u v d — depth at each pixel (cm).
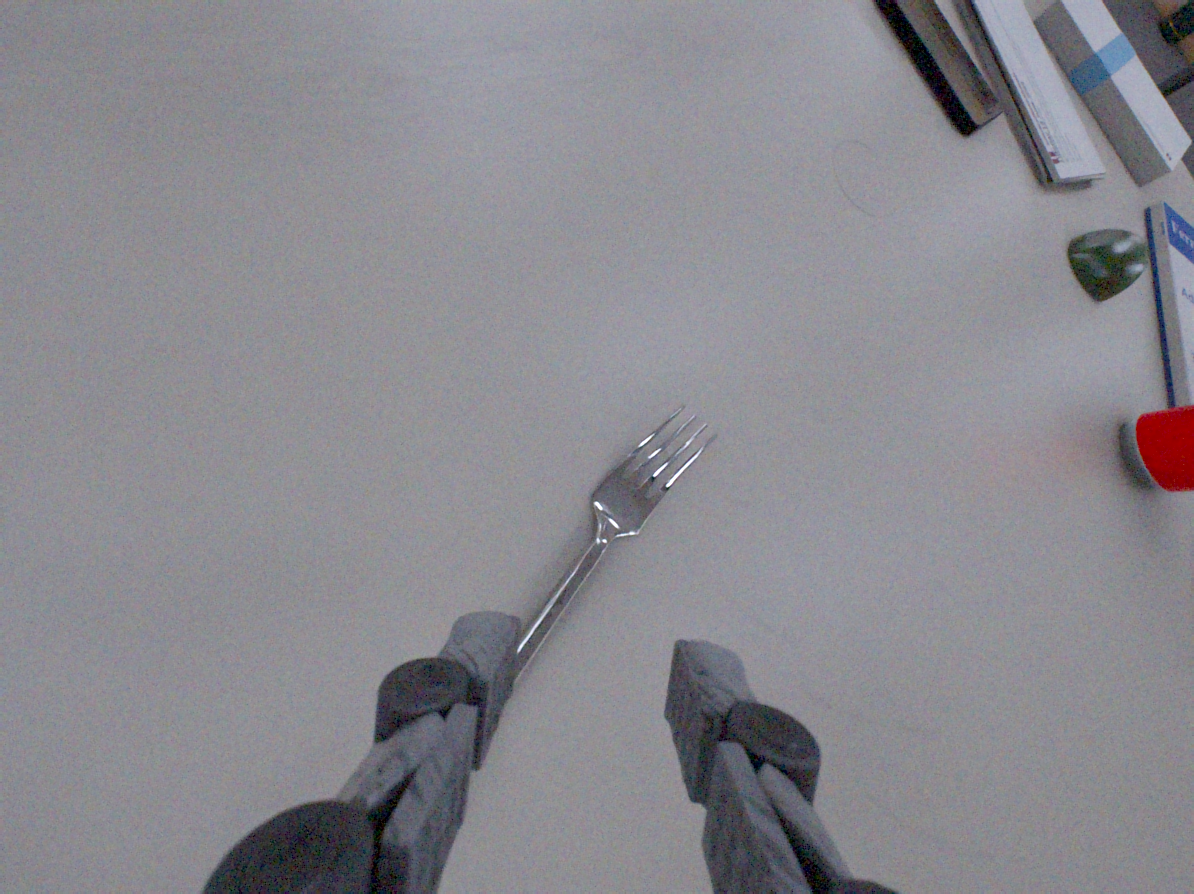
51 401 12.7
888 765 20.2
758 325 23.1
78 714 11.6
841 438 23.5
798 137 27.7
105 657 12.0
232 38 16.6
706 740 6.6
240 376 14.4
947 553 24.5
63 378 12.9
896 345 26.8
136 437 13.2
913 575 23.2
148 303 14.0
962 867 20.4
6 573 11.7
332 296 15.9
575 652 16.3
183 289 14.4
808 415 23.0
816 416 23.2
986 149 36.1
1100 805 24.5
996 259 33.0
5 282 12.9
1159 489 34.3
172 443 13.4
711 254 23.0
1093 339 35.7
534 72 21.4
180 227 14.7
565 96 21.7
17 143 13.7
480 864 13.9
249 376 14.5
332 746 13.3
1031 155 38.4
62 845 11.0
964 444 27.1
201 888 11.7
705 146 24.5
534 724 15.3
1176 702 29.1
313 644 13.6
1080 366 34.1
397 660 14.3
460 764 5.2
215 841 12.0
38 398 12.6
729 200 24.3
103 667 11.9
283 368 14.9
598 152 21.7
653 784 16.3
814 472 22.3
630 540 18.0
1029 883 21.6
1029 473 28.8
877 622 21.7
